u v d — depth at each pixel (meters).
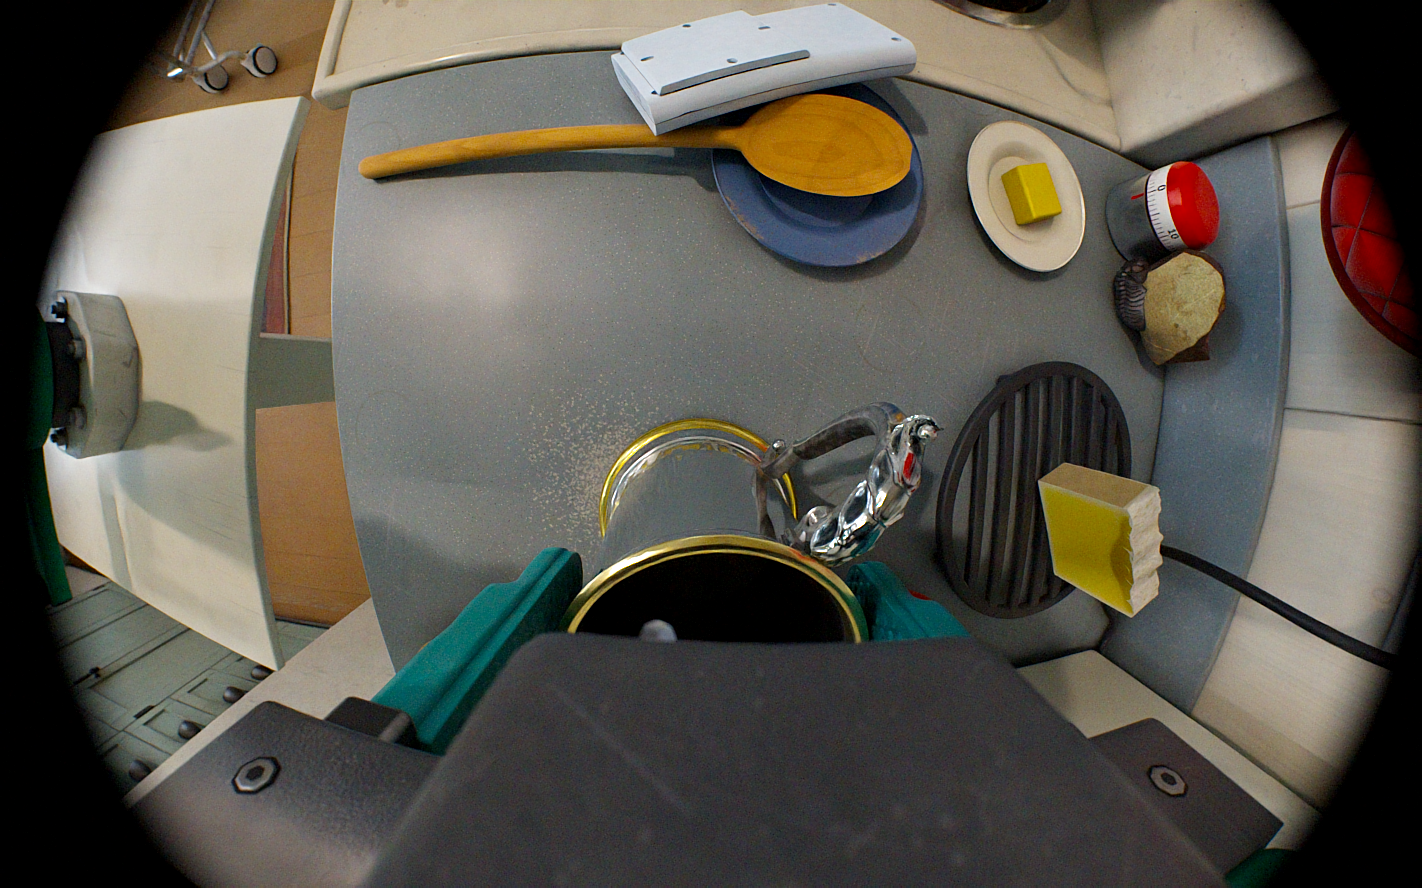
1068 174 0.192
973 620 0.250
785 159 0.167
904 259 0.204
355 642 0.789
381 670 0.717
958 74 0.186
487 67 0.162
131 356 0.187
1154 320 0.195
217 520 0.230
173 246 0.185
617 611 0.153
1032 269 0.199
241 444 0.224
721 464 0.156
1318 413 0.132
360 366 0.183
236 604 0.243
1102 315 0.222
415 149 0.154
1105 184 0.207
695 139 0.159
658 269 0.193
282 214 0.862
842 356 0.209
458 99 0.164
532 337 0.192
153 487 0.215
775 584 0.187
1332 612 0.114
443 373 0.190
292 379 0.424
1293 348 0.145
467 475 0.200
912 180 0.183
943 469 0.227
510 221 0.180
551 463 0.204
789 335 0.205
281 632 0.930
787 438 0.214
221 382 0.214
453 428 0.195
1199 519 0.207
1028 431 0.212
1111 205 0.202
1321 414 0.130
